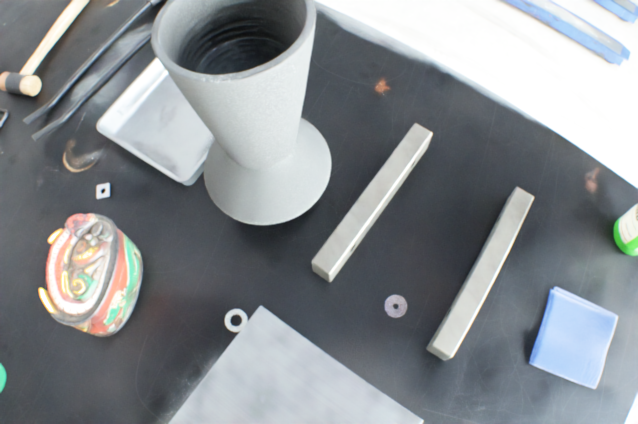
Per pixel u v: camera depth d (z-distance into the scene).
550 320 0.584
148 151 0.713
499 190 0.670
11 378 0.573
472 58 1.919
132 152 0.669
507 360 0.572
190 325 0.604
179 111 0.741
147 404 0.562
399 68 0.764
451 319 0.558
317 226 0.655
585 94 1.841
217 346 0.593
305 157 0.568
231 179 0.560
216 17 0.440
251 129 0.434
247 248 0.646
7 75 0.758
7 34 0.862
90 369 0.580
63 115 0.741
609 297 0.597
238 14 0.447
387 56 0.776
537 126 0.714
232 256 0.642
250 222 0.582
